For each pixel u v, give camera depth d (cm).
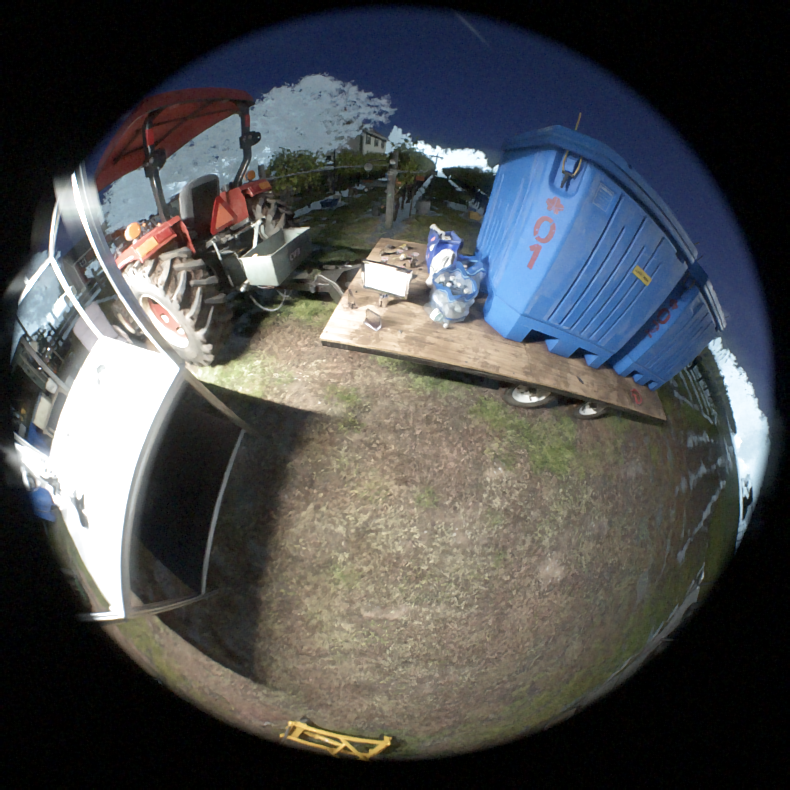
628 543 85.1
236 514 100.0
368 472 128.4
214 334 127.3
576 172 36.2
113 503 23.4
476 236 402.2
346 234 330.3
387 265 103.4
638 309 67.5
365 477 125.9
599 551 88.8
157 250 64.6
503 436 149.1
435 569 96.6
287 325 191.1
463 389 168.6
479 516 115.8
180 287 84.2
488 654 52.8
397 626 72.7
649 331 82.5
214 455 98.7
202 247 109.2
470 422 153.0
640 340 92.6
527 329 110.4
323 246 297.1
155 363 59.0
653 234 31.9
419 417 152.3
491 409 161.0
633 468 131.7
